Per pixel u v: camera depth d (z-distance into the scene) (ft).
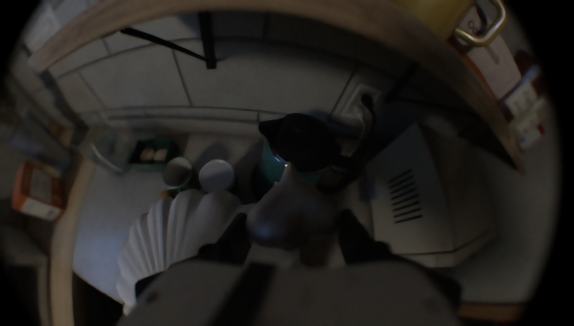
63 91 0.732
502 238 0.559
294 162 0.732
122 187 1.194
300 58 0.878
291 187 0.335
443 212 0.630
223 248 0.270
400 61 0.732
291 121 0.834
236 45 0.805
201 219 0.579
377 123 1.333
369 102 0.998
